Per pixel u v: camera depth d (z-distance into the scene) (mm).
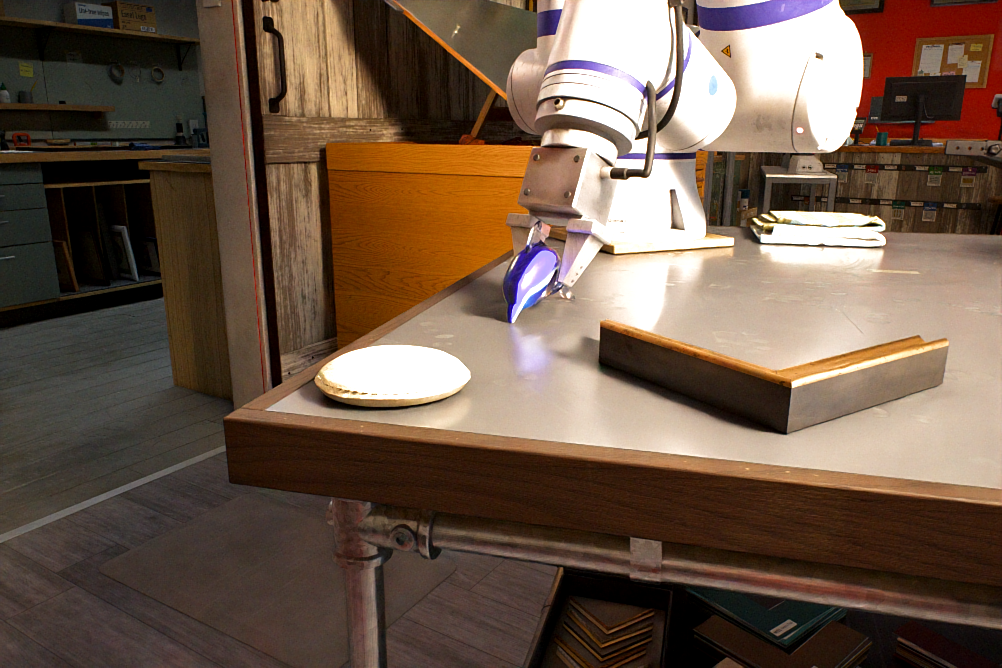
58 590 1751
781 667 1063
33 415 2821
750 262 965
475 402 465
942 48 6890
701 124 800
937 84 5289
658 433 419
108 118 5027
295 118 2396
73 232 4533
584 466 388
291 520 2046
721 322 662
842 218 1158
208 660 1522
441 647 1563
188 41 5231
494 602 1712
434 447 408
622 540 464
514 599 1723
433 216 2266
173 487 2257
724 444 404
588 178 675
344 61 2572
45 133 4711
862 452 395
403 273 2377
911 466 378
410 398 447
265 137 2309
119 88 5061
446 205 2232
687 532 383
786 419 415
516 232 718
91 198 4510
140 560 1854
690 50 737
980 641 1182
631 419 439
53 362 3462
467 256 2231
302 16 2397
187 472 2356
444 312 695
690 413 449
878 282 840
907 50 7048
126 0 5035
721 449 398
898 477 366
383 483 422
